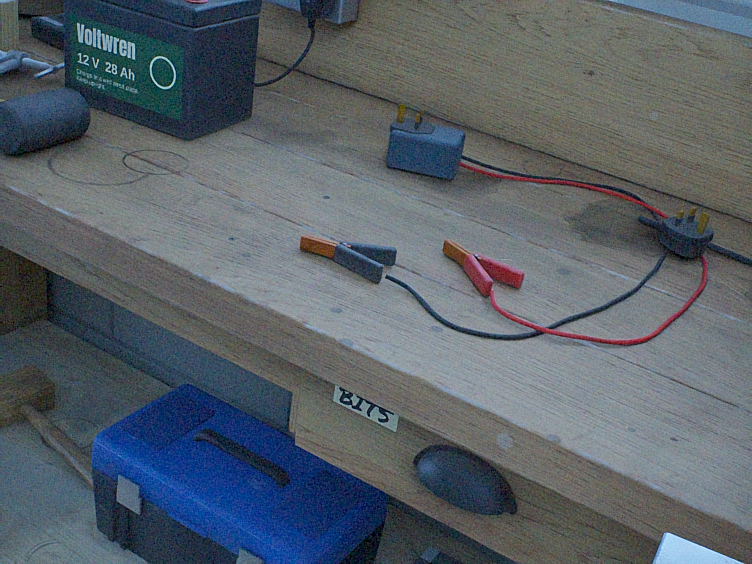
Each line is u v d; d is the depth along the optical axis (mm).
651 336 903
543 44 1259
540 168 1260
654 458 744
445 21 1322
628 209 1179
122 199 1008
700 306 982
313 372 858
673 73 1184
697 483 724
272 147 1194
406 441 904
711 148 1190
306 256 955
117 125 1186
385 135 1286
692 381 851
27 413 1706
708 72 1162
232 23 1167
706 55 1157
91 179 1040
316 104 1357
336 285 912
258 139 1214
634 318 938
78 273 1106
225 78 1191
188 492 1375
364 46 1402
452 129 1197
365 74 1417
